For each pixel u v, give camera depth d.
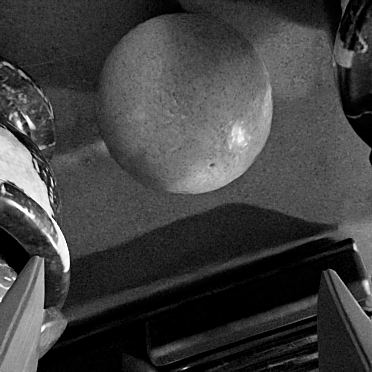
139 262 0.461
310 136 0.412
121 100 0.316
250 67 0.321
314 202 0.443
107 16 0.356
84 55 0.368
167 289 0.479
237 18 0.363
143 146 0.315
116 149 0.327
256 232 0.454
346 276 0.438
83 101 0.385
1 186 0.292
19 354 0.165
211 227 0.448
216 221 0.445
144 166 0.322
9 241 0.371
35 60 0.367
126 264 0.461
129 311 0.488
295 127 0.407
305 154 0.420
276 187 0.433
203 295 0.469
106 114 0.324
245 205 0.440
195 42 0.314
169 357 0.456
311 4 0.362
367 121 0.280
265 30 0.368
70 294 0.473
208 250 0.460
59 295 0.323
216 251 0.461
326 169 0.428
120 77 0.318
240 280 0.465
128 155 0.323
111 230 0.442
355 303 0.176
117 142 0.324
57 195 0.336
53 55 0.367
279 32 0.370
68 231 0.440
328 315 0.182
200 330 0.451
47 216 0.305
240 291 0.459
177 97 0.307
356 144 0.418
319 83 0.391
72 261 0.455
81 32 0.360
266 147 0.414
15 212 0.292
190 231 0.449
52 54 0.366
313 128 0.409
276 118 0.402
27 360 0.174
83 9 0.353
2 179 0.300
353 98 0.272
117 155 0.330
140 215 0.437
